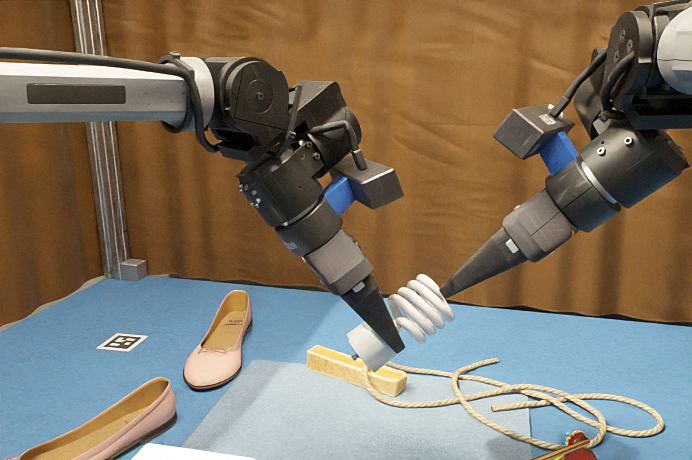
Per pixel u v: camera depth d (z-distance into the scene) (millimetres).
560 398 839
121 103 435
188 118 471
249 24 1164
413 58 1090
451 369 933
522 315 1120
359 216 1203
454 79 1089
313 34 1136
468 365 944
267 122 505
